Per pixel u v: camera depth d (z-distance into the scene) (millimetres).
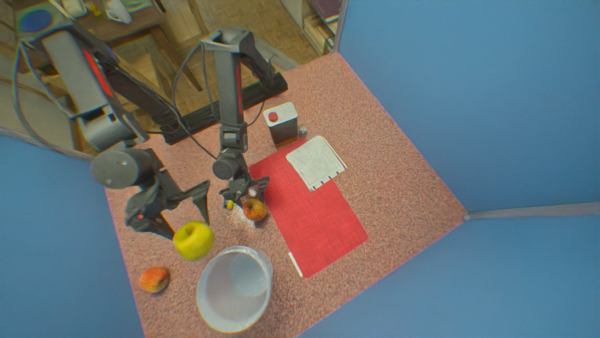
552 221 456
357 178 775
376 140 823
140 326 625
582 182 411
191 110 1905
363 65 848
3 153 519
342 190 761
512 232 502
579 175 411
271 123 639
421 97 667
